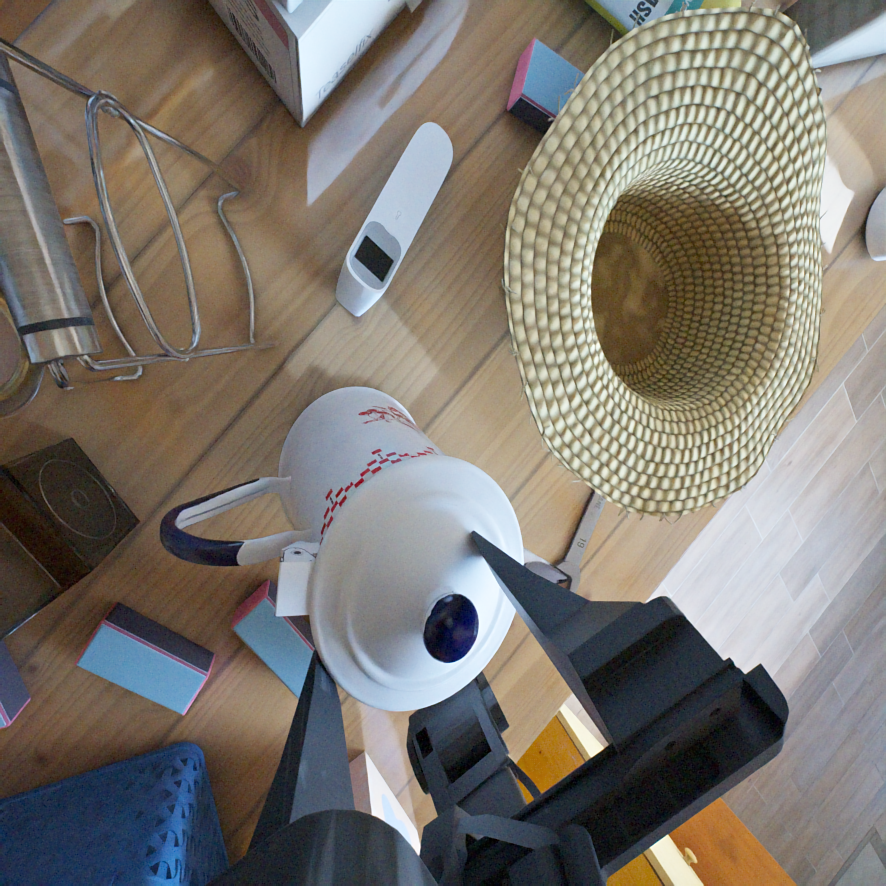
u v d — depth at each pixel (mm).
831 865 2360
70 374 310
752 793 2007
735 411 378
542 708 503
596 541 478
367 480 164
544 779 1175
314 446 258
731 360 392
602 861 92
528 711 498
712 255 402
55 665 344
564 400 322
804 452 1660
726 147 326
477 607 170
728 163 333
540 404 313
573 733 1197
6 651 329
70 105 282
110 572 343
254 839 124
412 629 159
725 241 384
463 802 282
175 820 327
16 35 515
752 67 309
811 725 2038
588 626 104
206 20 293
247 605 363
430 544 162
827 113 455
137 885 280
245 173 317
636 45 289
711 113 313
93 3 275
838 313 516
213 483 352
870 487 1818
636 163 310
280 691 404
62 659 345
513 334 306
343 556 160
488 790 282
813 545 1784
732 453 382
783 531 1714
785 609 1813
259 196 322
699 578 1629
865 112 470
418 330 376
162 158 301
